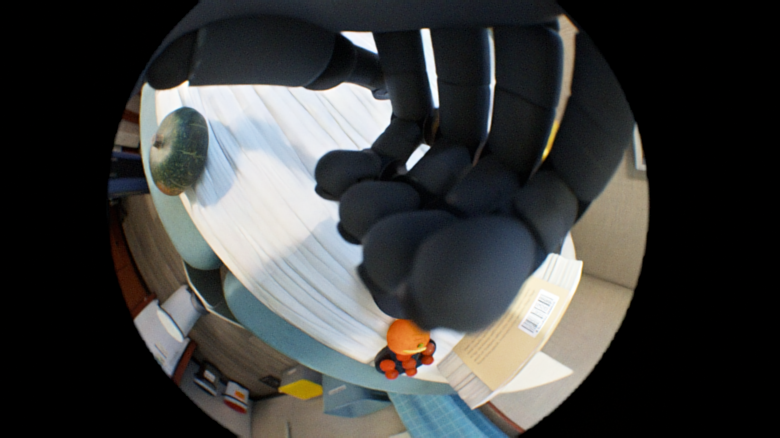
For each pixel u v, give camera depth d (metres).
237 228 0.114
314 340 0.139
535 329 0.110
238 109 0.103
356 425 0.415
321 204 0.131
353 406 0.569
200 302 0.102
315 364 0.142
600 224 0.217
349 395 0.506
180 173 0.065
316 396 0.751
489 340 0.155
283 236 0.125
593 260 0.271
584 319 0.192
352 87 0.127
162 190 0.057
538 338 0.097
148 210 0.475
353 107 0.130
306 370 0.828
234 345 0.763
